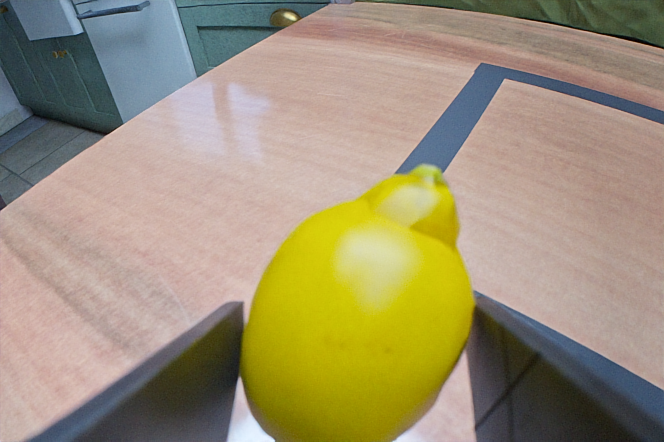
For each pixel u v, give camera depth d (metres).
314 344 0.070
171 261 0.290
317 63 0.436
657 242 0.153
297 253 0.076
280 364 0.076
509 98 0.284
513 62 0.320
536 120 0.255
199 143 0.388
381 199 0.070
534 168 0.226
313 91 0.391
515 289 0.182
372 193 0.075
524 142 0.245
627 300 0.147
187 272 0.278
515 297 0.179
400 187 0.068
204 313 0.251
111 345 0.259
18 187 2.189
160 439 0.059
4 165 2.498
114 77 1.629
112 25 1.376
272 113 0.384
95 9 1.378
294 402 0.075
